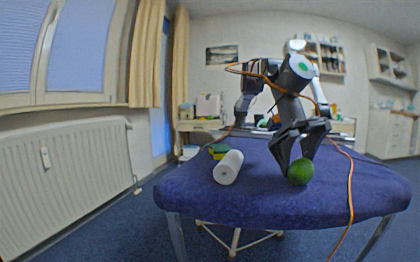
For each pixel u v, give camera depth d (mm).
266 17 1977
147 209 1025
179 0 1699
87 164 728
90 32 776
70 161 601
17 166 239
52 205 412
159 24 1318
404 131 1054
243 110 789
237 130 782
